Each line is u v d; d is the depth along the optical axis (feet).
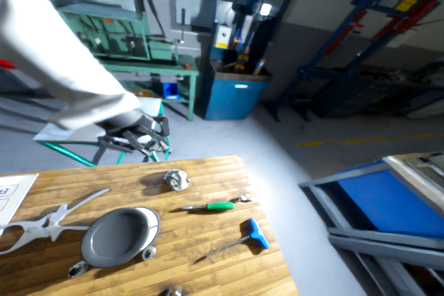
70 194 1.506
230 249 1.400
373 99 7.285
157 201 1.591
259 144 6.082
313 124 7.780
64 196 1.485
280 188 4.811
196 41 4.829
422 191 2.359
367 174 3.259
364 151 6.872
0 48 0.389
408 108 9.490
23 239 1.196
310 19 4.760
